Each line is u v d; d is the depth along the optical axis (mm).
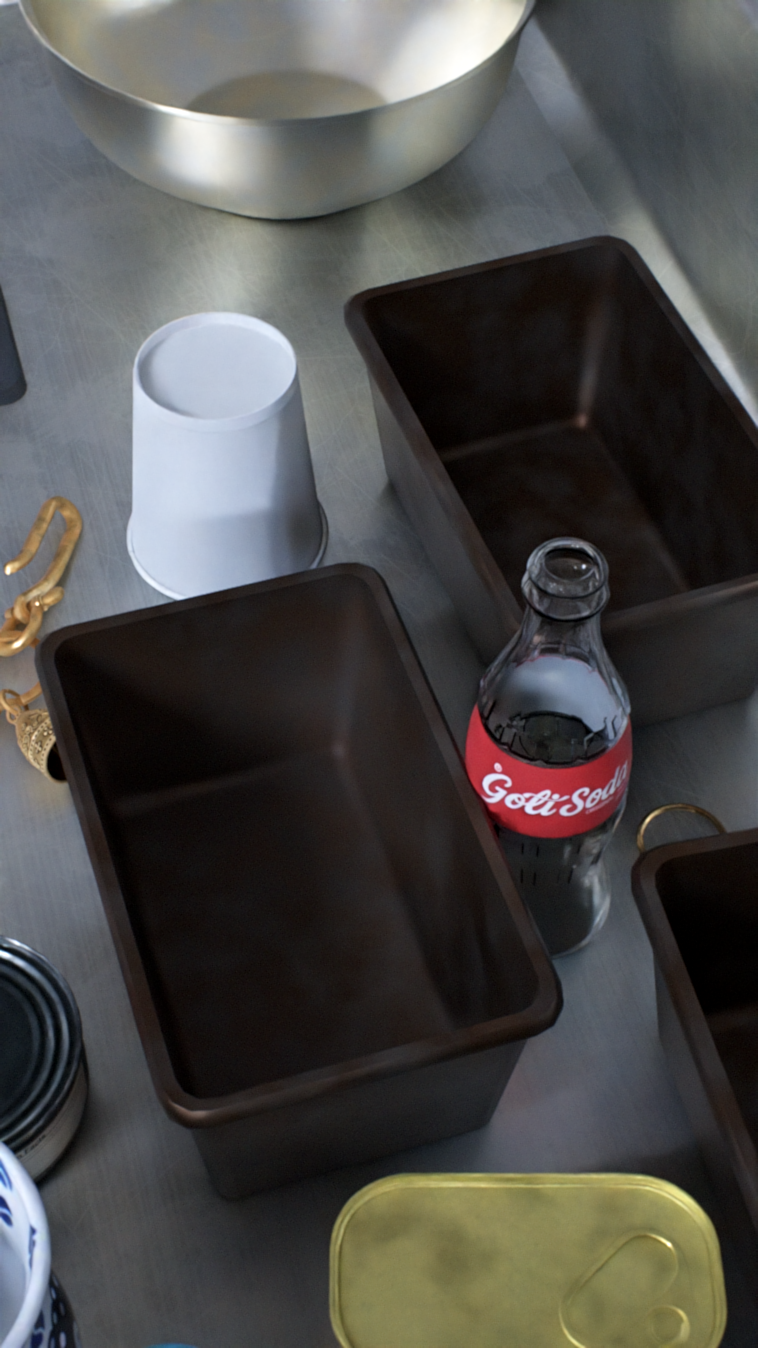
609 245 822
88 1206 653
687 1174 660
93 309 926
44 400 888
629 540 834
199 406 764
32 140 1004
